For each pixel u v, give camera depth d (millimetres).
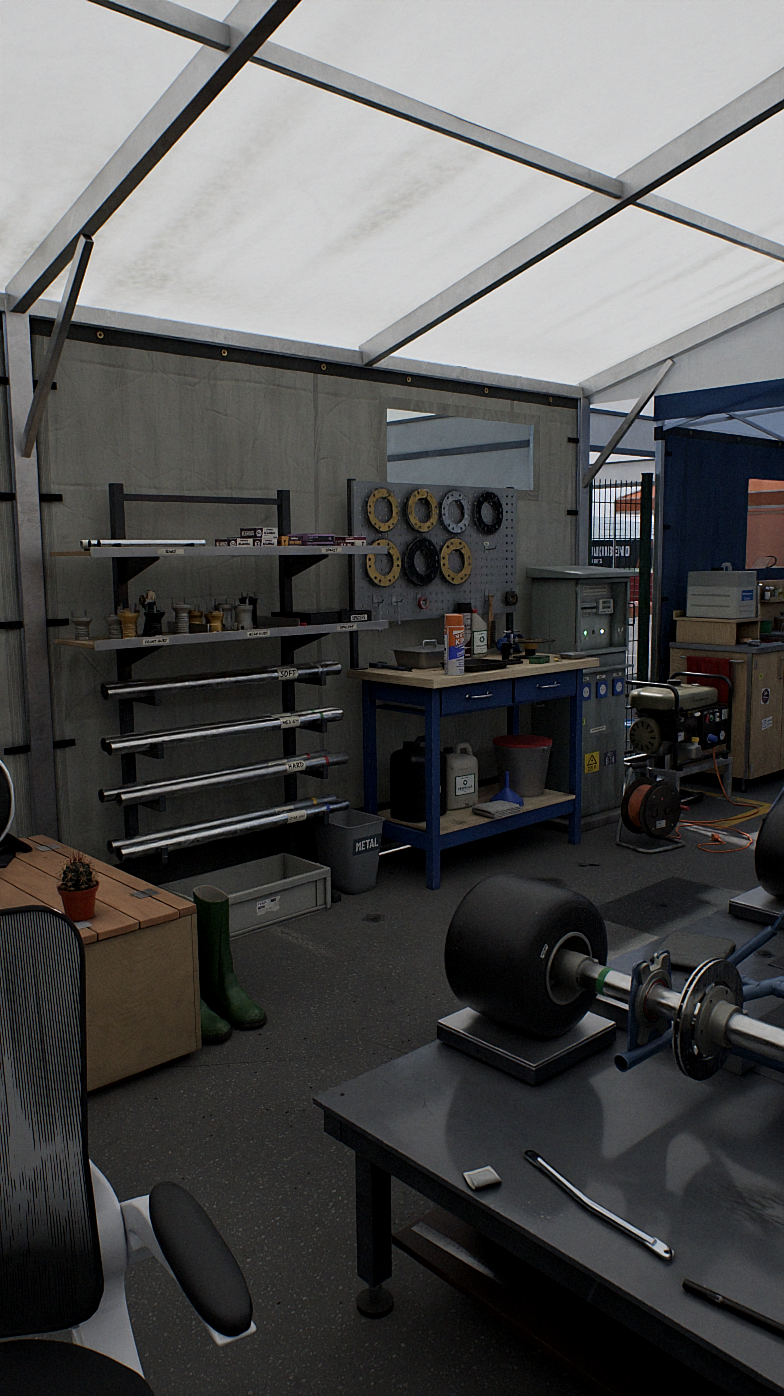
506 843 4979
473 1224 1570
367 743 4518
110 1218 1214
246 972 3479
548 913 1867
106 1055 2684
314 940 3760
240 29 2356
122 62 2474
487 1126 1722
